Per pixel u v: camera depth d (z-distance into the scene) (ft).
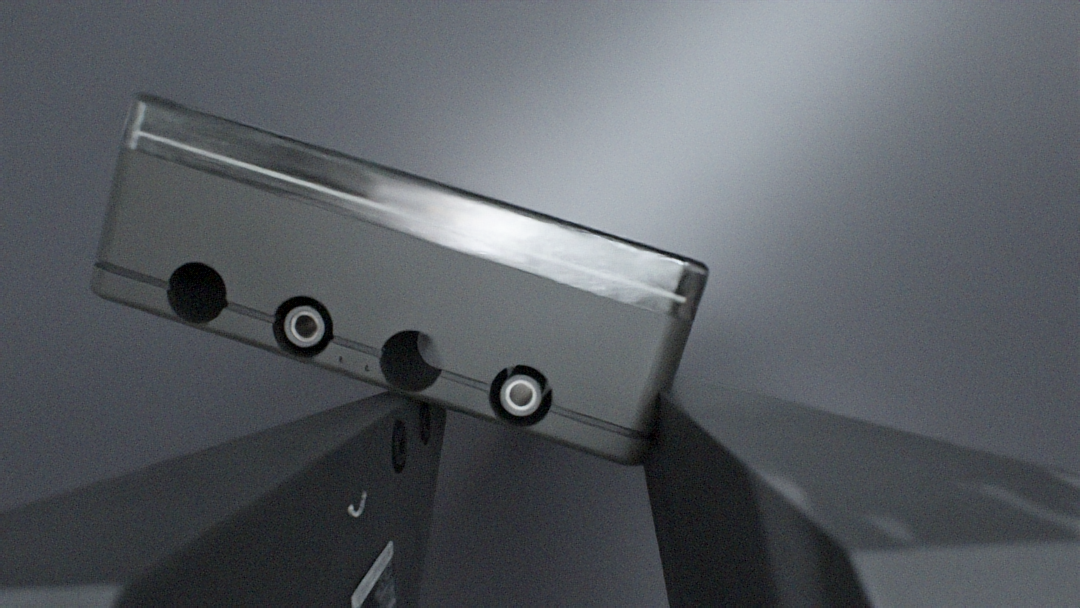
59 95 0.784
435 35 0.742
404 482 0.302
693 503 0.233
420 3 0.740
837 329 0.737
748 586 0.167
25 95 0.788
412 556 0.310
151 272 0.313
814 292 0.735
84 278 0.803
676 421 0.259
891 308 0.730
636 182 0.740
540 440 0.776
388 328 0.306
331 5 0.749
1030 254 0.713
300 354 0.318
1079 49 0.690
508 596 0.797
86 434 0.822
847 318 0.735
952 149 0.710
